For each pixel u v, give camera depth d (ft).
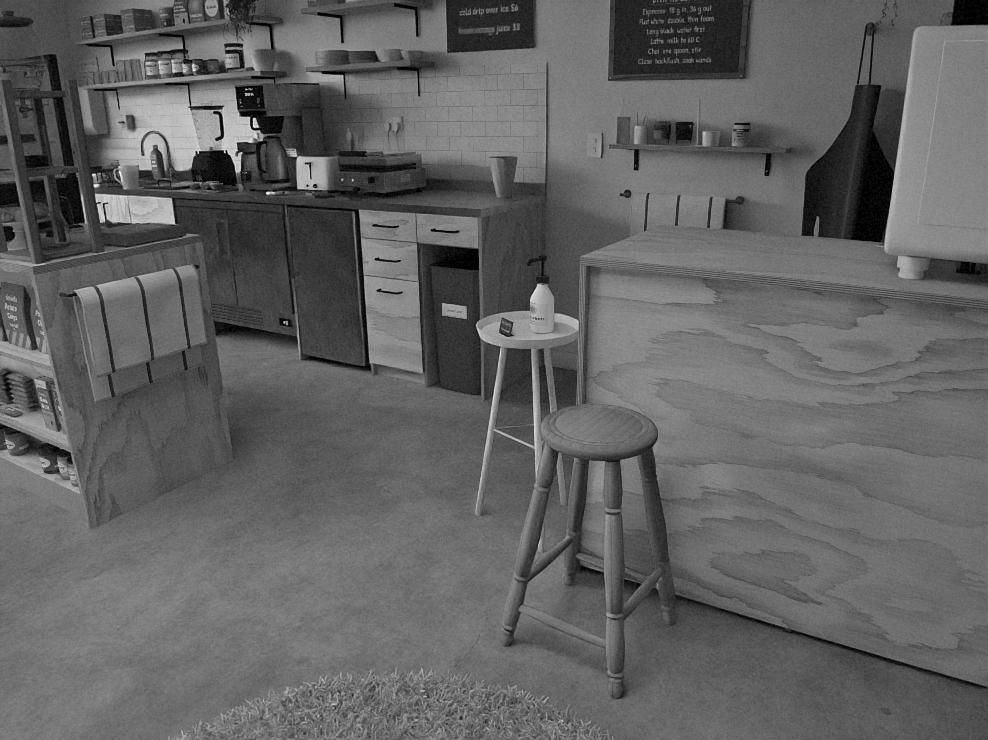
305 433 10.333
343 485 8.880
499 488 8.783
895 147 9.299
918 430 5.195
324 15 12.680
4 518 8.119
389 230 11.378
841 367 5.347
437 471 9.213
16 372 8.805
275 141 13.232
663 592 6.216
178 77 14.693
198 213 13.617
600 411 5.854
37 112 7.421
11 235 8.465
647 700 5.557
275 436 10.242
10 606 6.617
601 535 6.912
